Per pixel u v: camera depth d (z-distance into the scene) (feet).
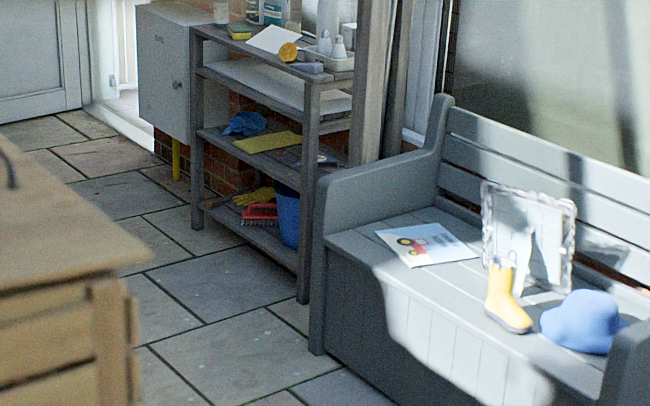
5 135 16.417
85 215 4.786
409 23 10.812
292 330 11.174
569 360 8.147
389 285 9.505
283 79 12.115
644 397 7.701
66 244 4.465
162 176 15.136
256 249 13.027
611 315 8.308
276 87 11.791
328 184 9.922
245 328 11.174
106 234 4.605
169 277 12.197
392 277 9.332
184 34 12.957
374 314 9.798
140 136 16.618
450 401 9.158
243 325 11.231
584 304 8.420
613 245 9.136
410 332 9.405
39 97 17.102
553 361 8.121
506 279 8.466
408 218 10.577
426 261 9.607
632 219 8.947
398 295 9.428
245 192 13.616
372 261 9.612
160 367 10.387
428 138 10.692
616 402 7.508
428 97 11.224
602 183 9.149
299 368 10.479
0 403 4.275
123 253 4.433
